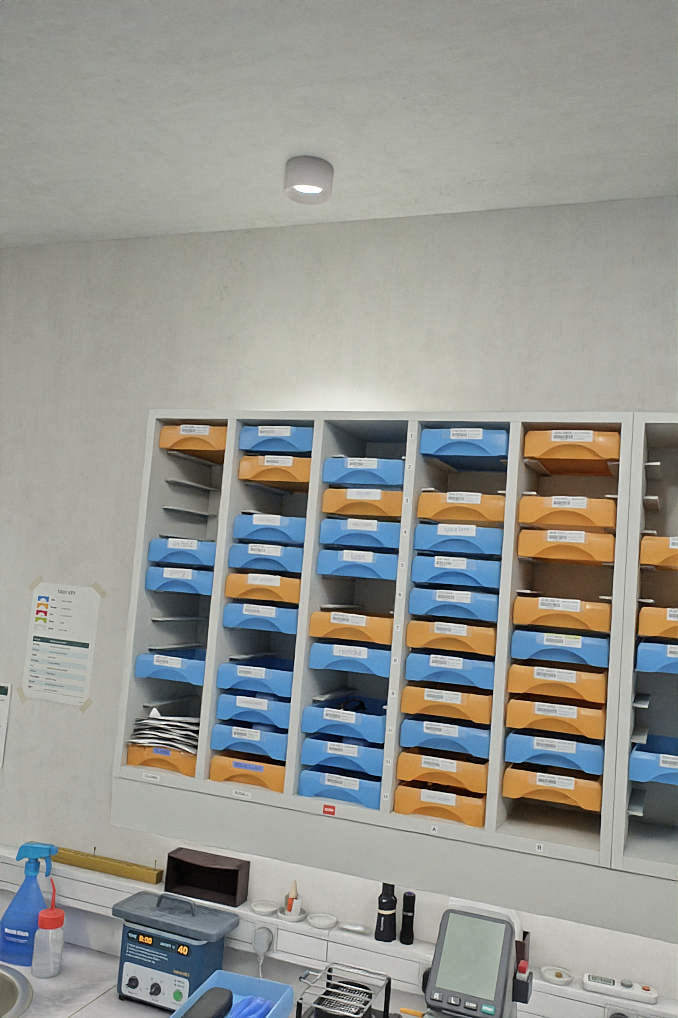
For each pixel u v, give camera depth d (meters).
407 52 1.396
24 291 2.397
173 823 1.752
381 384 1.995
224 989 1.672
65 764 2.180
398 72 1.453
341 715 1.658
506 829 1.553
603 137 1.606
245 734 1.728
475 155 1.710
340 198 1.952
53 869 2.079
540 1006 1.665
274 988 1.702
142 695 1.869
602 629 1.514
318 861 1.637
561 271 1.877
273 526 1.761
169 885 1.991
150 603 1.883
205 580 1.799
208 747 1.751
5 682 2.272
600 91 1.461
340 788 1.648
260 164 1.820
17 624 2.280
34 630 2.257
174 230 2.216
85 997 1.851
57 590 2.245
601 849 1.462
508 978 1.390
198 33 1.390
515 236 1.922
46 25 1.400
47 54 1.481
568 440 1.574
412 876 1.572
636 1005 1.606
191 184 1.941
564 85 1.452
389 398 1.984
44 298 2.370
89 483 2.249
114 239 2.309
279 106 1.588
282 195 1.960
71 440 2.285
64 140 1.783
